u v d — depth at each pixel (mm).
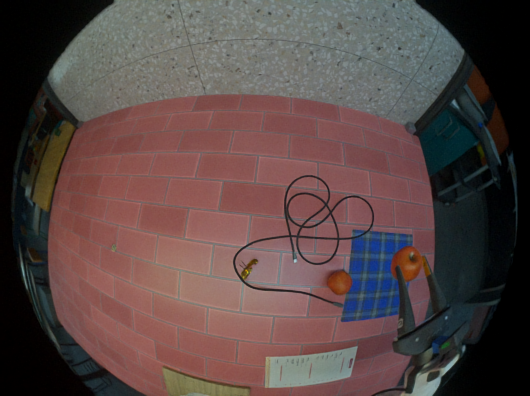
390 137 593
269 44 407
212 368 402
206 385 365
